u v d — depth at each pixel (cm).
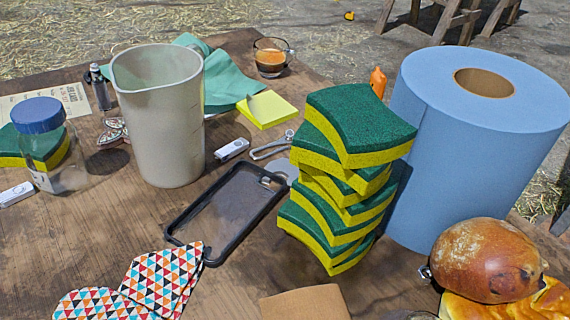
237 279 43.9
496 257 36.2
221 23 297.6
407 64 43.4
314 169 40.2
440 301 43.6
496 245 36.8
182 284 42.2
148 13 302.1
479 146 36.9
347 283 44.4
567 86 261.0
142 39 269.6
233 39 87.8
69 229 47.3
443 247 40.0
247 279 44.0
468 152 37.6
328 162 36.9
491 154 37.1
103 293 41.2
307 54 269.7
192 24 292.8
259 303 41.9
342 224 40.2
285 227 45.7
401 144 34.5
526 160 37.9
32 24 275.2
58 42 258.6
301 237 44.8
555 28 335.6
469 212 42.3
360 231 41.5
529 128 35.8
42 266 43.4
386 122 35.2
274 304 41.0
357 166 34.2
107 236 46.9
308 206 44.0
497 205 42.0
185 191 53.1
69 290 41.6
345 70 256.7
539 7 372.2
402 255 47.7
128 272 43.0
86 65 75.4
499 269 35.8
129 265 44.3
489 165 38.0
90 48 254.9
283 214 44.5
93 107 65.7
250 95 69.0
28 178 52.9
